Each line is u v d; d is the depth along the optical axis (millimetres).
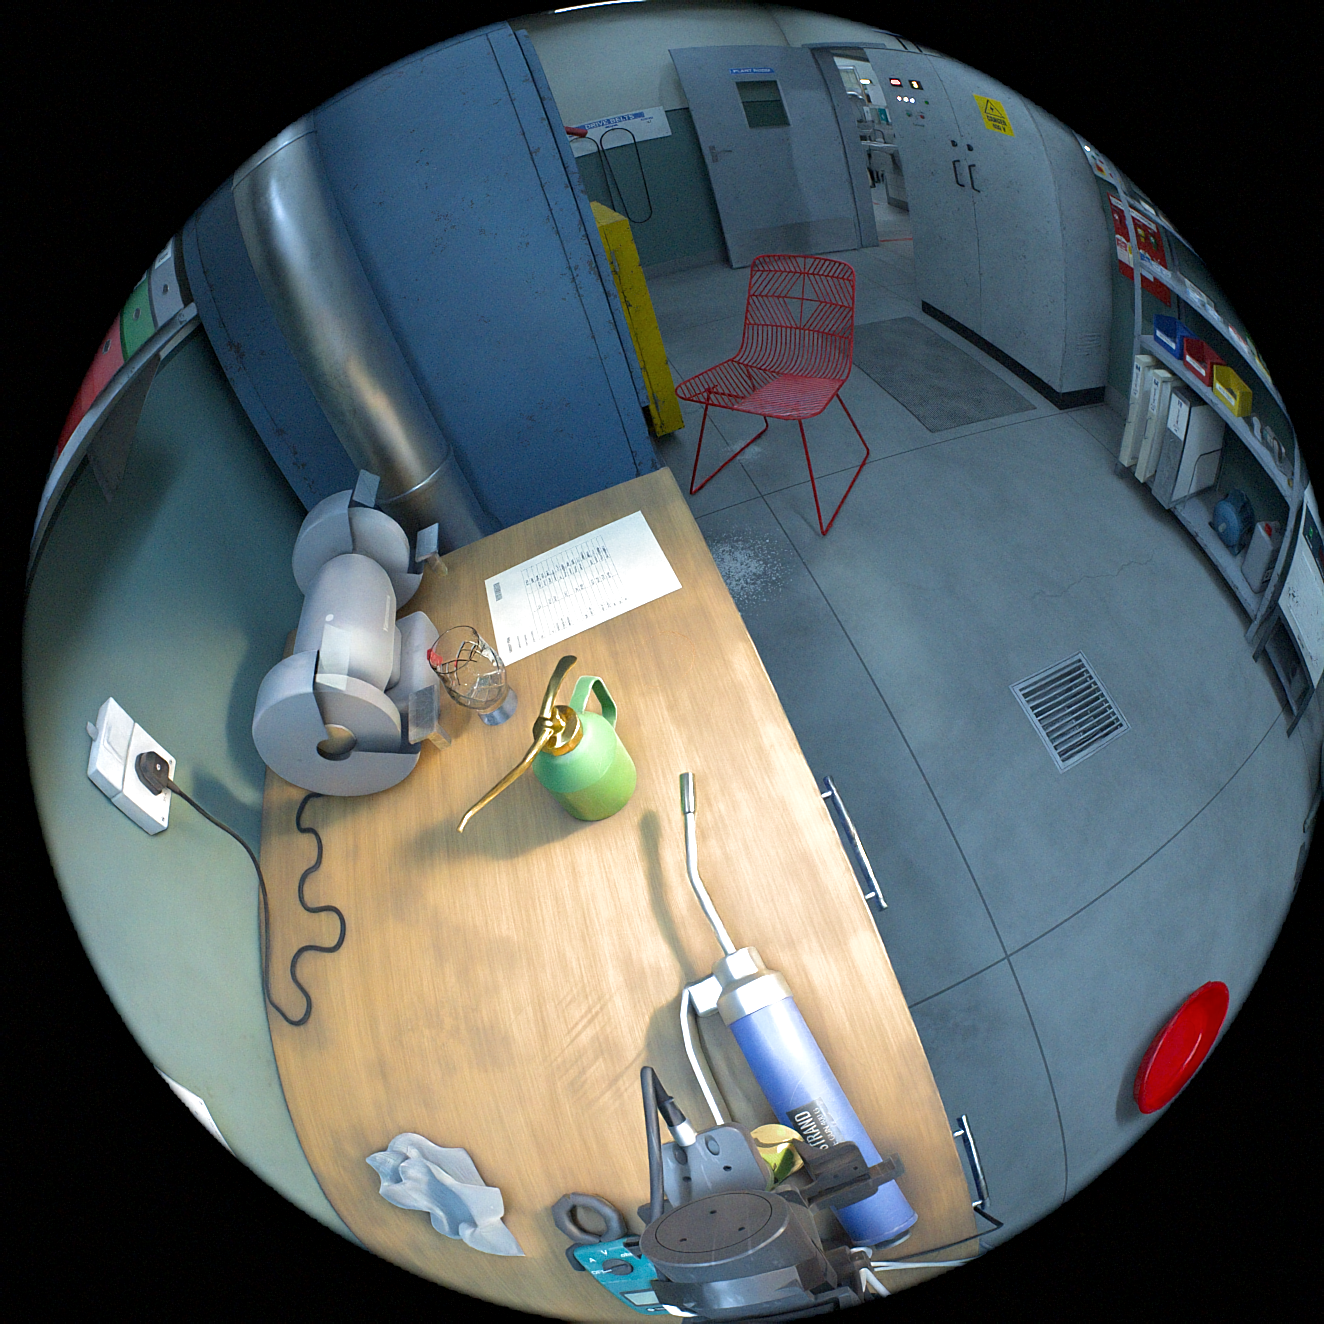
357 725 555
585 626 739
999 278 2064
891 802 1432
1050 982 1052
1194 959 887
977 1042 1028
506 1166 385
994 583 1736
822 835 530
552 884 557
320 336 631
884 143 3972
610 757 543
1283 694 1145
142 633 519
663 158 3192
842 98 2632
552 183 694
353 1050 472
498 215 716
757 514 2129
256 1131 320
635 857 557
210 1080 311
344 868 609
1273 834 923
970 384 2387
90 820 326
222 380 771
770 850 533
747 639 676
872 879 601
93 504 402
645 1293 249
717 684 650
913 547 1890
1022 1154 779
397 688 676
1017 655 1575
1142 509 1767
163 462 590
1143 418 1593
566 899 545
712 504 2212
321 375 680
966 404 2297
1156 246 1076
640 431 1100
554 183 695
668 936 506
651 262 3877
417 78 409
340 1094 436
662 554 783
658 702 653
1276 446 851
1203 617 1444
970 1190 763
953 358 2547
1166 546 1645
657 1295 123
